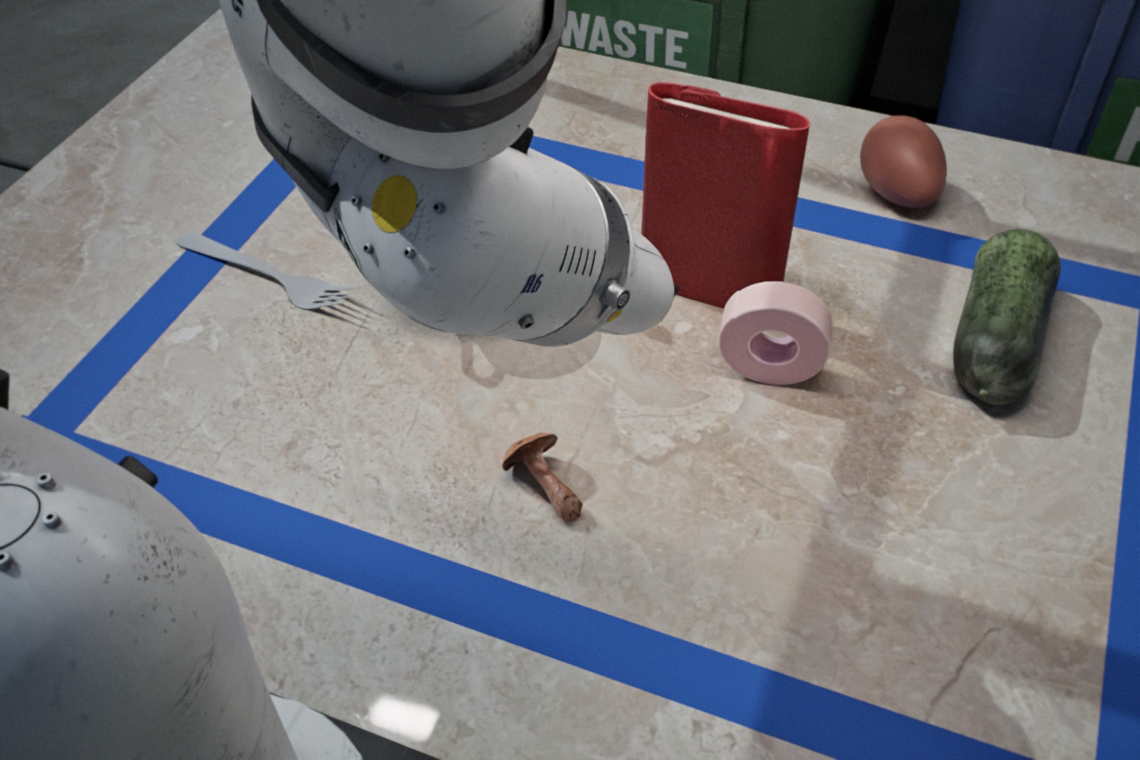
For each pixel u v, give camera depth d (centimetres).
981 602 62.7
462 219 39.6
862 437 70.8
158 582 27.5
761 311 69.3
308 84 35.0
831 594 63.2
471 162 36.4
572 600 63.0
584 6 110.5
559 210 42.3
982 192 87.2
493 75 33.7
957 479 68.5
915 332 77.0
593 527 66.4
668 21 108.4
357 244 42.0
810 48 105.3
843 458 69.7
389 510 67.3
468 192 39.6
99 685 26.6
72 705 26.5
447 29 31.8
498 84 33.1
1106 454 69.7
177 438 71.2
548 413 72.4
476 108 33.1
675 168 72.0
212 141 92.6
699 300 79.1
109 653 26.5
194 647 28.6
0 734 26.6
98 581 26.4
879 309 78.6
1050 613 62.2
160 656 27.5
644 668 60.2
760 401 72.9
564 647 61.0
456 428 71.6
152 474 33.3
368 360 75.7
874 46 130.4
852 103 118.9
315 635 61.7
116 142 92.6
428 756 52.2
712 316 78.2
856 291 79.8
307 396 73.5
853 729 57.7
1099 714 58.2
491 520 66.8
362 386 74.1
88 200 87.5
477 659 60.6
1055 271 75.3
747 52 107.9
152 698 27.8
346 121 35.3
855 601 62.8
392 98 32.4
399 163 40.7
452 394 73.5
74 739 27.0
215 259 82.6
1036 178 88.4
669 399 73.1
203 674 29.4
